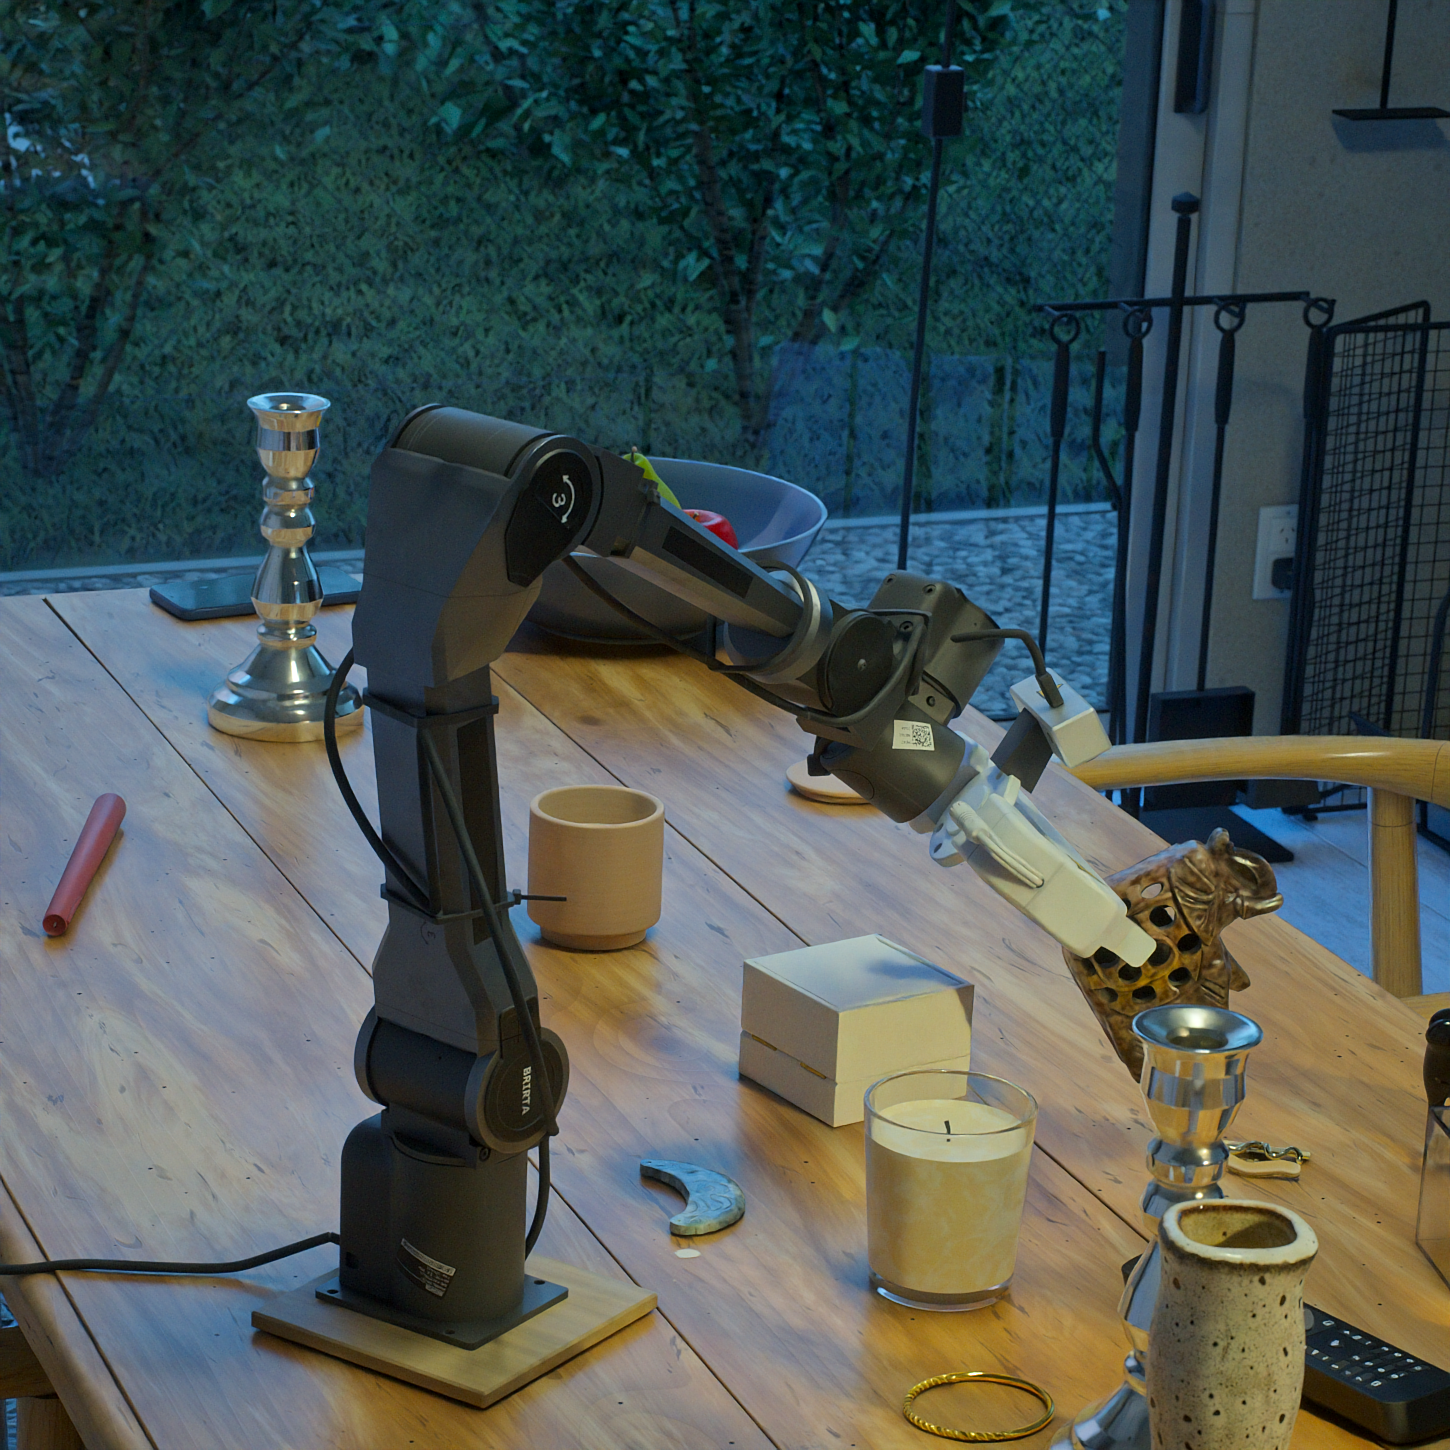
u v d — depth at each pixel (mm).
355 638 1904
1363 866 5038
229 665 3046
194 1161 2202
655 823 2508
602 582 3041
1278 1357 1702
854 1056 2270
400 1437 1917
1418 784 3142
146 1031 2371
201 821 2716
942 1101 2105
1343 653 5331
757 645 2082
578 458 1891
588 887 2499
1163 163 5061
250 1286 2061
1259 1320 1695
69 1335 2009
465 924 1933
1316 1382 1972
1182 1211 1725
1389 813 3165
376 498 1905
